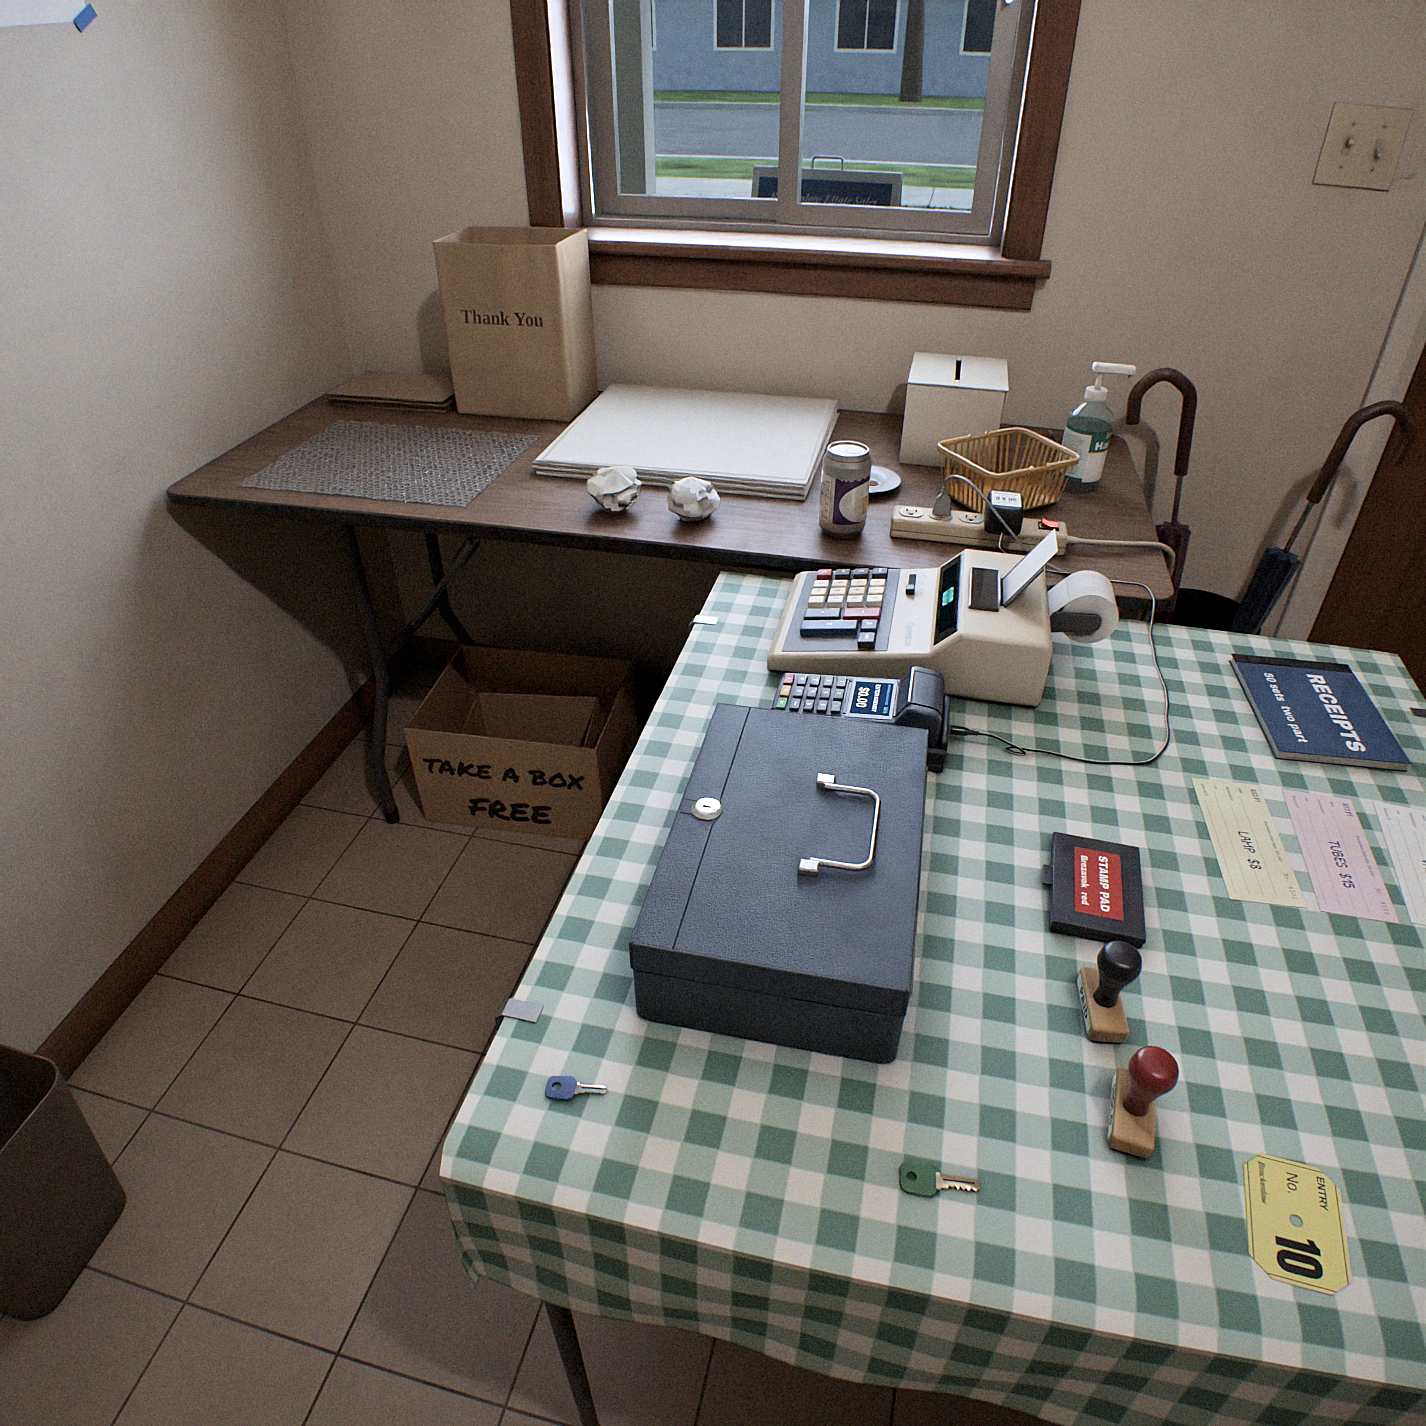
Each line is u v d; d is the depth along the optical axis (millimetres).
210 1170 1339
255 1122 1402
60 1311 1173
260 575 1779
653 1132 655
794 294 1677
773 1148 645
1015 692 1038
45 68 1173
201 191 1481
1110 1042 710
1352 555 1706
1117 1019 705
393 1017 1559
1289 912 811
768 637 1172
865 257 1581
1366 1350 532
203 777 1701
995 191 1634
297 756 1974
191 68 1412
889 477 1467
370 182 1729
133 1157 1351
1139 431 1672
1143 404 1644
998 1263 581
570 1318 853
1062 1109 666
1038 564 1038
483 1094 678
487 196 1697
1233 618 1721
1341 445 1414
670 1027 724
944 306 1630
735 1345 1163
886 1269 583
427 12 1537
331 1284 1216
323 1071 1475
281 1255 1245
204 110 1455
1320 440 1604
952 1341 601
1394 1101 663
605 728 1801
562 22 1555
